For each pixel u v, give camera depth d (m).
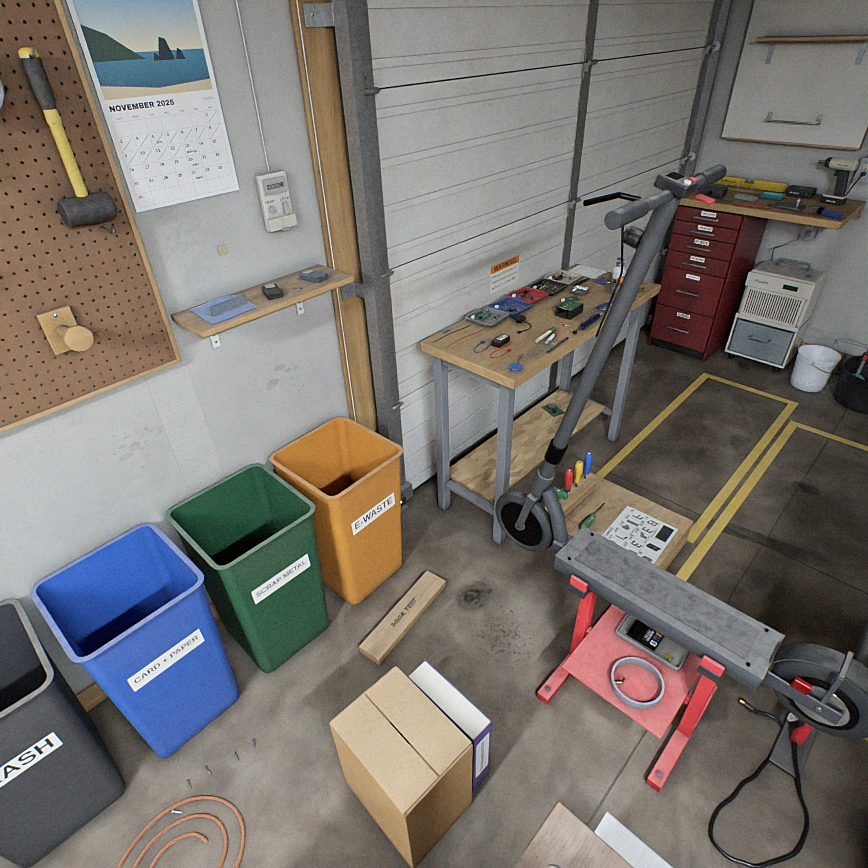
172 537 1.795
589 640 1.734
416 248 1.992
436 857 1.458
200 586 1.493
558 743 1.677
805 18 2.745
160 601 1.799
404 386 2.239
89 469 1.514
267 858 1.469
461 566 2.235
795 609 2.023
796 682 1.258
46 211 1.204
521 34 1.959
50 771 1.375
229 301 1.503
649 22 2.497
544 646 1.938
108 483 1.568
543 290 2.371
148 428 1.591
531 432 2.641
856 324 3.219
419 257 2.021
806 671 1.256
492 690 1.817
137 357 1.467
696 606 1.443
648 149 2.942
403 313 2.074
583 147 2.502
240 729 1.743
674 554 2.198
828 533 2.310
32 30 1.077
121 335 1.416
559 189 2.488
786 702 1.335
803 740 1.620
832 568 2.165
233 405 1.768
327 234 1.760
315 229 1.735
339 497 1.733
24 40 1.074
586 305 2.238
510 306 2.239
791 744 1.641
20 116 1.113
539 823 1.512
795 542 2.277
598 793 1.566
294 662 1.921
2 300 1.208
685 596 1.469
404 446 2.400
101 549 1.589
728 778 1.585
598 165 2.649
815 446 2.771
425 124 1.805
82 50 1.160
